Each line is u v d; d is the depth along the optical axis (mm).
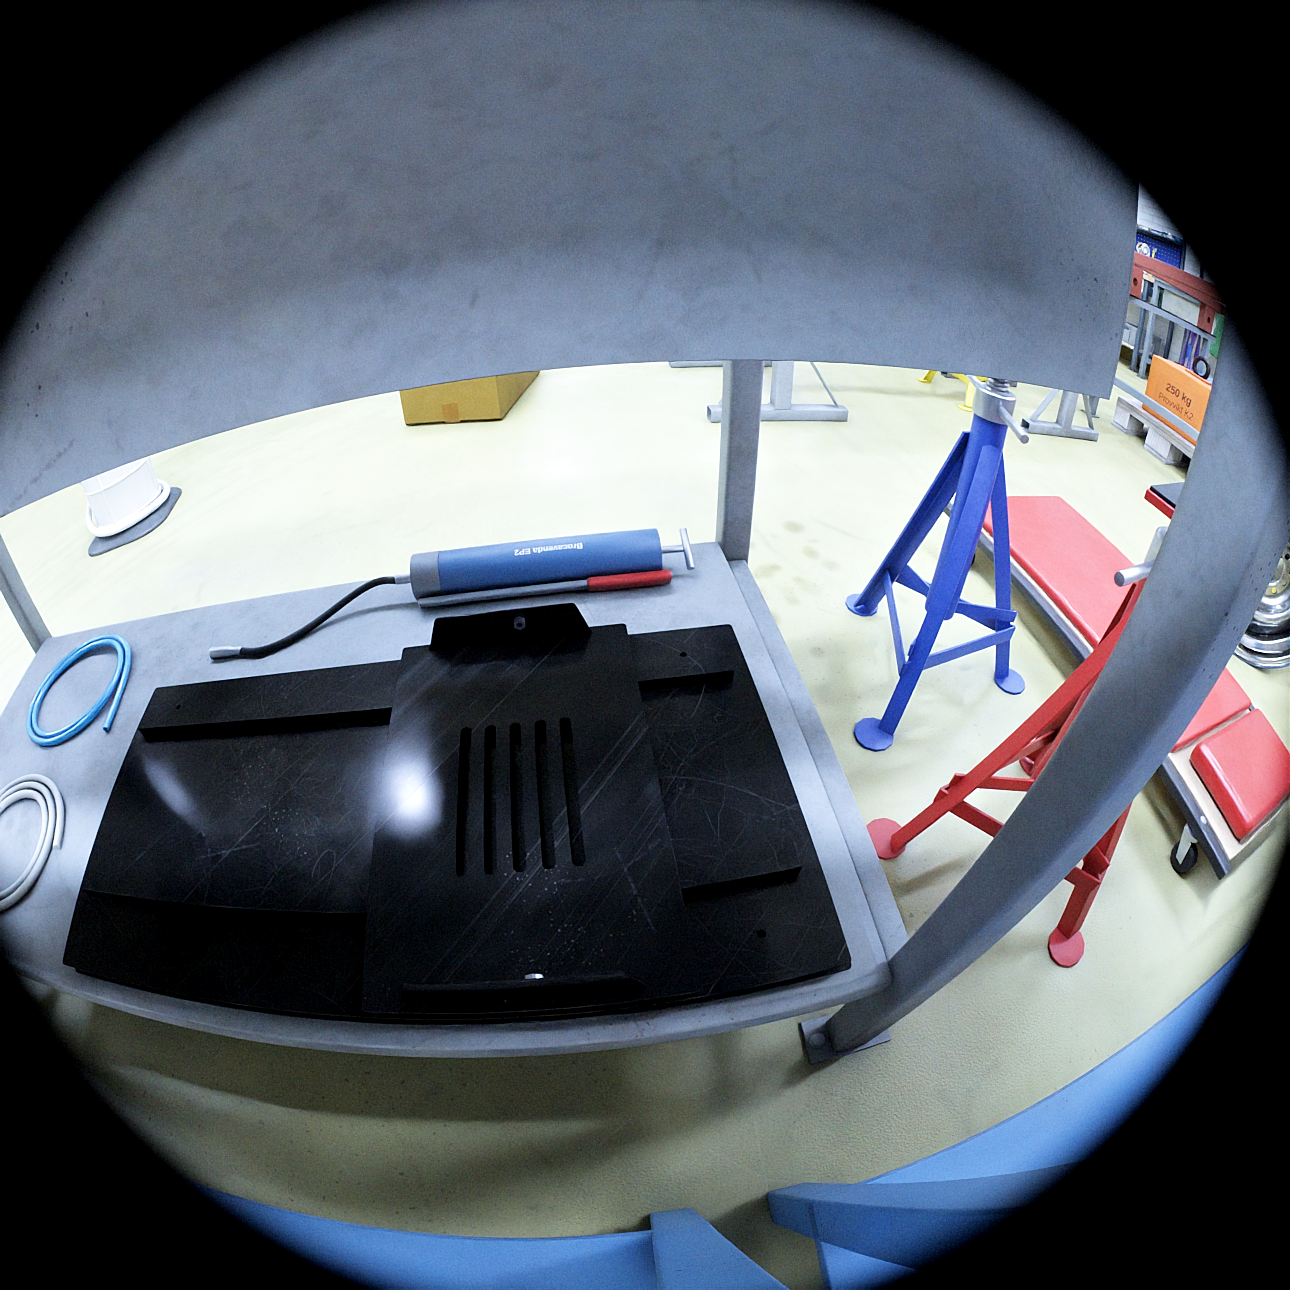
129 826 459
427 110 91
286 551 1241
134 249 92
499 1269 236
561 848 451
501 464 1484
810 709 619
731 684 597
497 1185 404
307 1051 496
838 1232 220
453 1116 460
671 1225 285
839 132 102
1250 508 107
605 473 1419
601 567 726
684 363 2056
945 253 124
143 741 545
